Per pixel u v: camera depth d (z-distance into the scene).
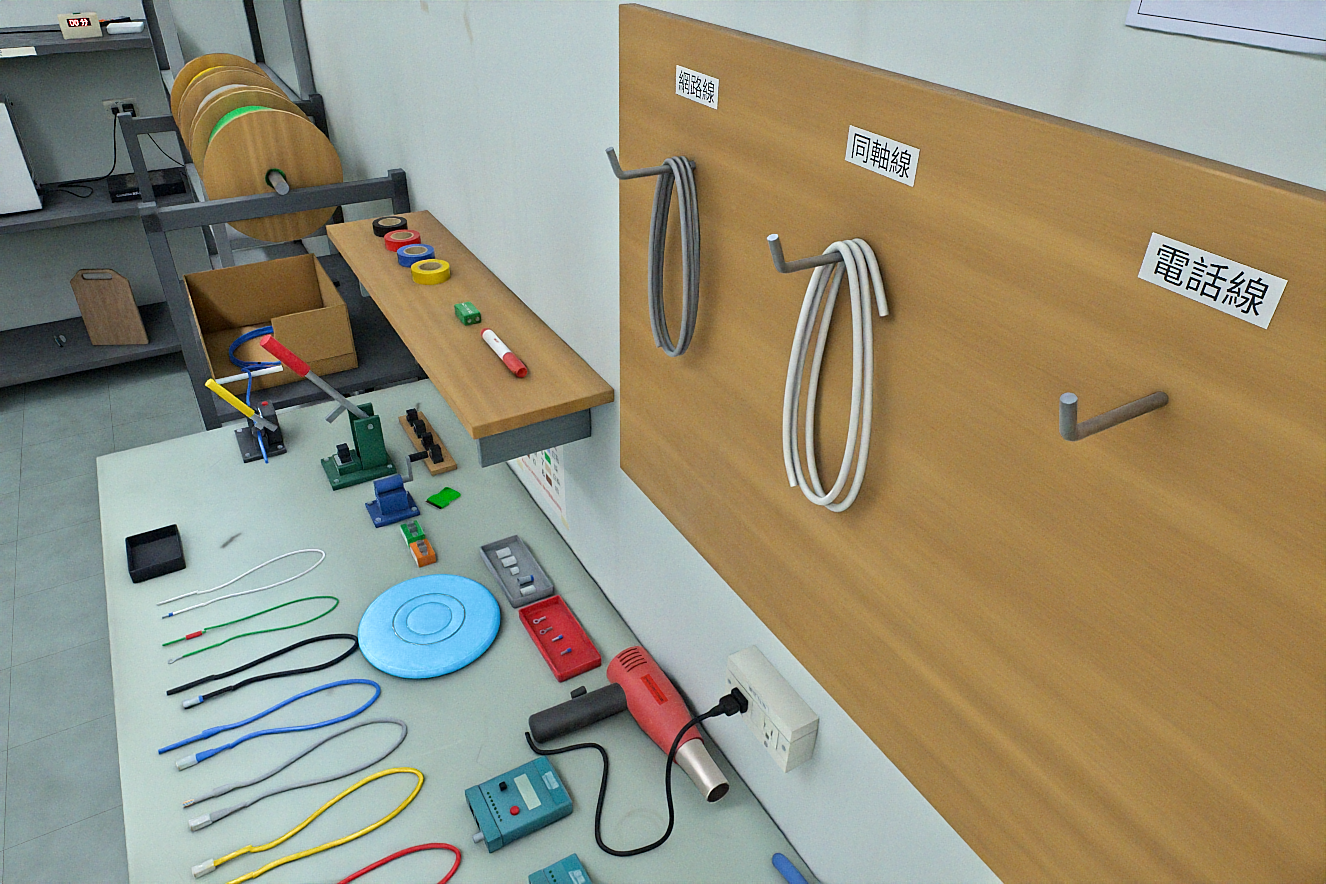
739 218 0.771
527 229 1.288
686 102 0.796
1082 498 0.532
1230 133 0.425
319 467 1.673
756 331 0.795
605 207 1.045
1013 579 0.599
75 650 2.374
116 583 1.394
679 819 1.074
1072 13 0.479
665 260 0.907
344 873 1.005
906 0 0.576
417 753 1.144
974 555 0.626
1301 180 0.403
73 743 2.125
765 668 0.975
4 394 3.483
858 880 0.939
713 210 0.804
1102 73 0.473
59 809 1.975
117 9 3.325
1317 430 0.406
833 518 0.767
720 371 0.869
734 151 0.752
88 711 2.206
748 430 0.852
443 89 1.457
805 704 0.934
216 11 3.492
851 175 0.634
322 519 1.543
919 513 0.666
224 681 1.235
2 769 2.057
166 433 3.276
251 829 1.047
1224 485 0.452
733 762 1.145
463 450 1.733
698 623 1.126
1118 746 0.557
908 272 0.610
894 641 0.736
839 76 0.618
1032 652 0.601
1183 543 0.481
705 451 0.940
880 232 0.624
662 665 1.275
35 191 3.156
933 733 0.722
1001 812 0.673
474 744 1.158
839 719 0.887
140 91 3.493
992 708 0.652
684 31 0.769
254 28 3.031
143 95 3.505
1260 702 0.465
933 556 0.665
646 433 1.060
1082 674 0.568
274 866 1.007
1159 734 0.527
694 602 1.120
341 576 1.422
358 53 1.899
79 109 3.418
